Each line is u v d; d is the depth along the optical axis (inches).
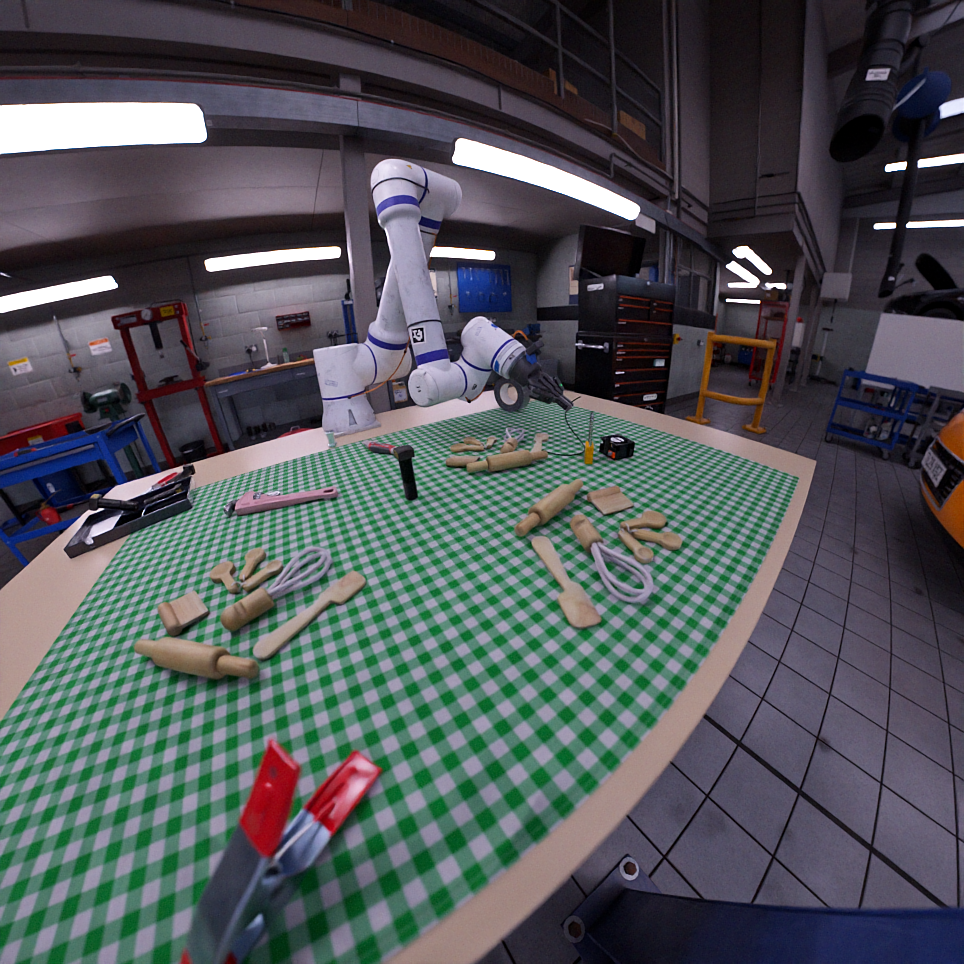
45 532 33.40
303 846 5.10
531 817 6.23
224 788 6.07
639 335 82.95
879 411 81.51
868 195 179.05
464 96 51.31
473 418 41.98
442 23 89.22
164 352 94.21
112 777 5.31
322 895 4.26
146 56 22.53
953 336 68.09
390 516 21.20
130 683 8.34
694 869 15.05
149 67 24.25
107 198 44.01
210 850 4.56
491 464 25.96
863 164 150.20
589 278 90.85
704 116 95.30
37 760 4.83
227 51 26.80
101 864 3.43
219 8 22.75
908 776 14.97
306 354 130.82
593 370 91.52
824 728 22.06
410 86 45.05
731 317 365.98
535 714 9.19
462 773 7.45
